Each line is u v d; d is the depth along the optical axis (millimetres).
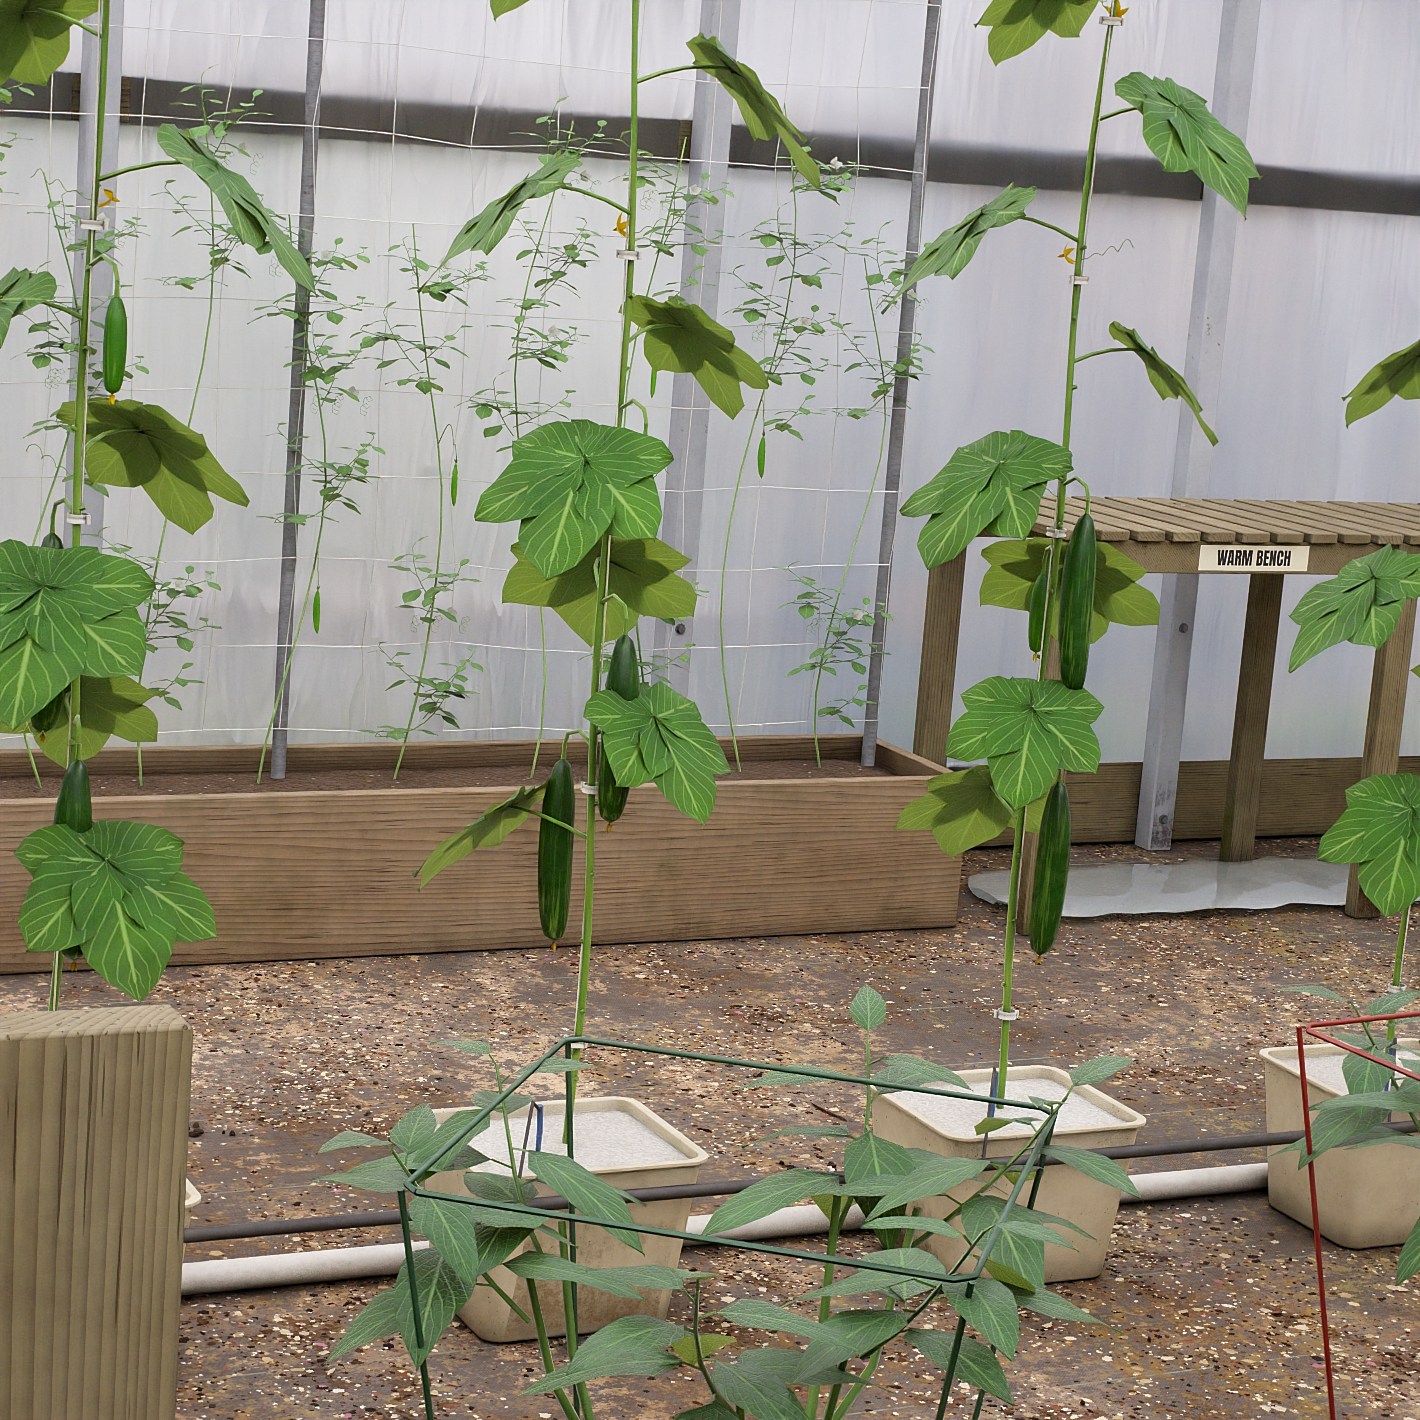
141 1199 1571
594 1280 1899
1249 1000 5750
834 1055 5208
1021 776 4005
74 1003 5166
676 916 5833
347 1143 1837
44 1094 1537
